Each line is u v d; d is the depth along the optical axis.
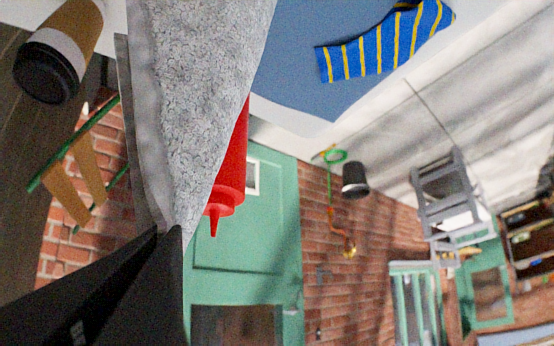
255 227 1.503
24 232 0.526
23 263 0.525
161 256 0.062
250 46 0.131
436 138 1.682
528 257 3.345
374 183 2.403
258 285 1.369
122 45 0.137
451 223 2.212
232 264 1.326
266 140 1.717
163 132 0.090
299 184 1.858
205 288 1.178
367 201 2.405
